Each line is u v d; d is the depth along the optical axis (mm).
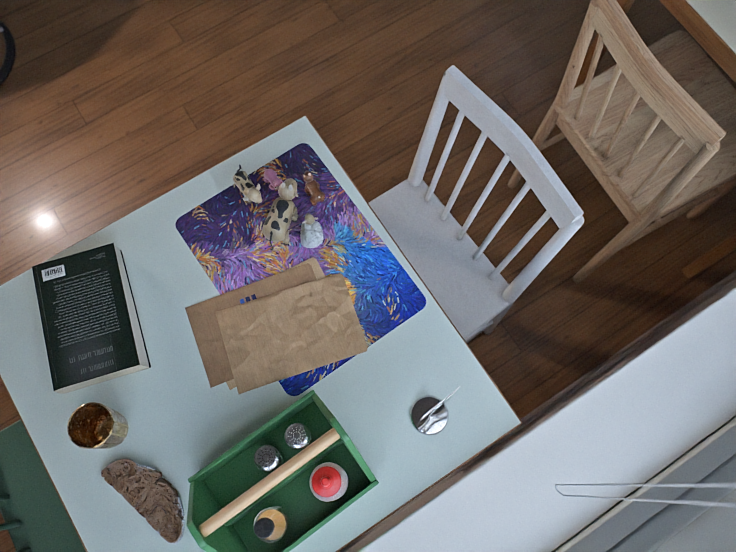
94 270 1202
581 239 2076
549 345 1977
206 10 2305
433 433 1162
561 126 1744
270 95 2211
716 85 1718
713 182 1637
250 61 2248
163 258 1254
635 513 1076
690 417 1155
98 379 1162
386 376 1195
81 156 2136
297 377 1192
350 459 1145
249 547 1102
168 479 1139
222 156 2143
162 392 1181
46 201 2089
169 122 2176
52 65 2233
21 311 1221
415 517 1101
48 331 1170
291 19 2299
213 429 1164
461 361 1205
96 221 2072
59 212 2079
